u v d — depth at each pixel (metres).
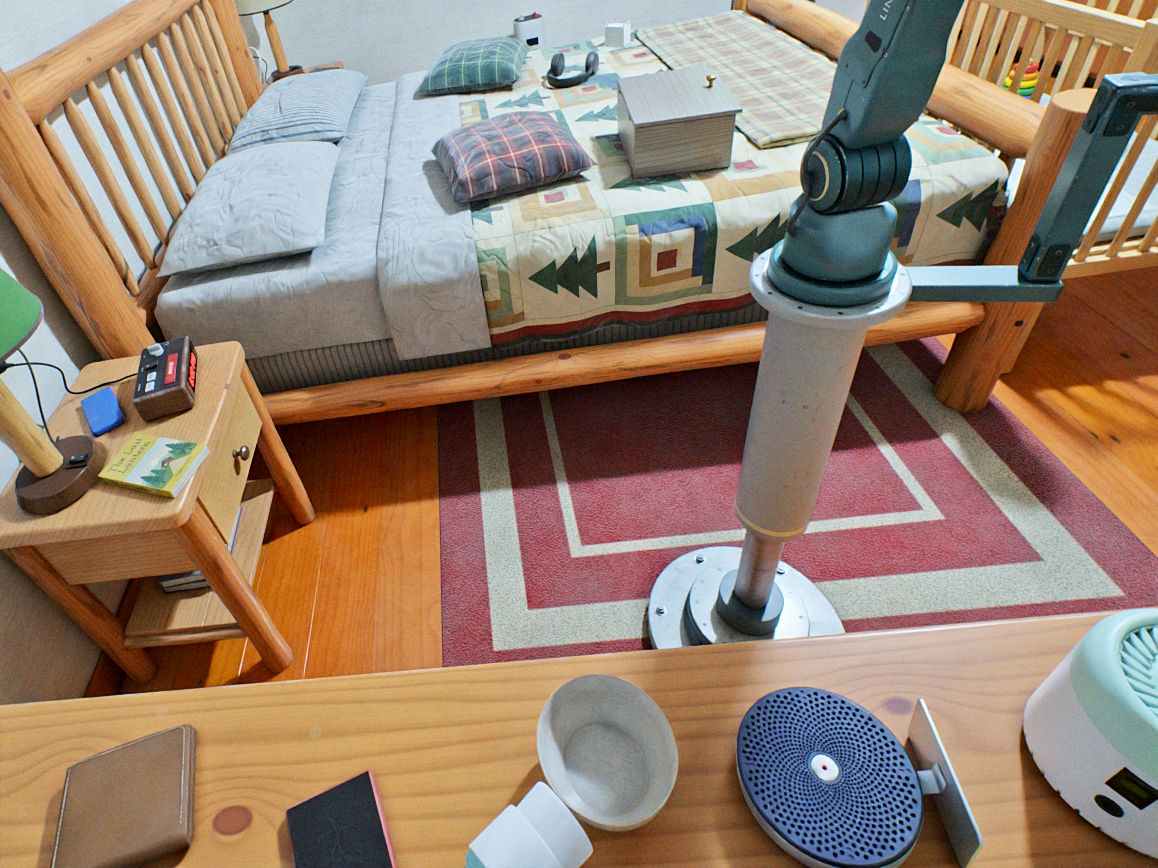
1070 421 1.630
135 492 1.185
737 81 1.936
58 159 1.482
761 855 0.440
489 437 1.958
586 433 1.897
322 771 0.533
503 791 0.498
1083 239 1.573
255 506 1.686
